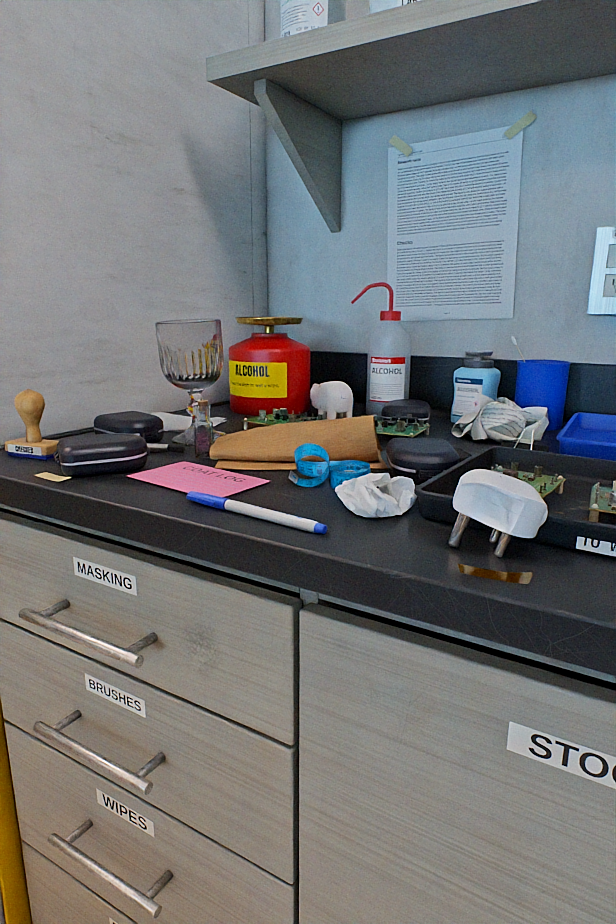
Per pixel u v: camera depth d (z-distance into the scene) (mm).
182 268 969
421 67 796
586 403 904
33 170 732
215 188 1009
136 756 634
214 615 527
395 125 984
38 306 762
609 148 839
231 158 1033
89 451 601
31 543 651
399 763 456
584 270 887
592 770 377
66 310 797
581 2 625
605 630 331
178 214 946
